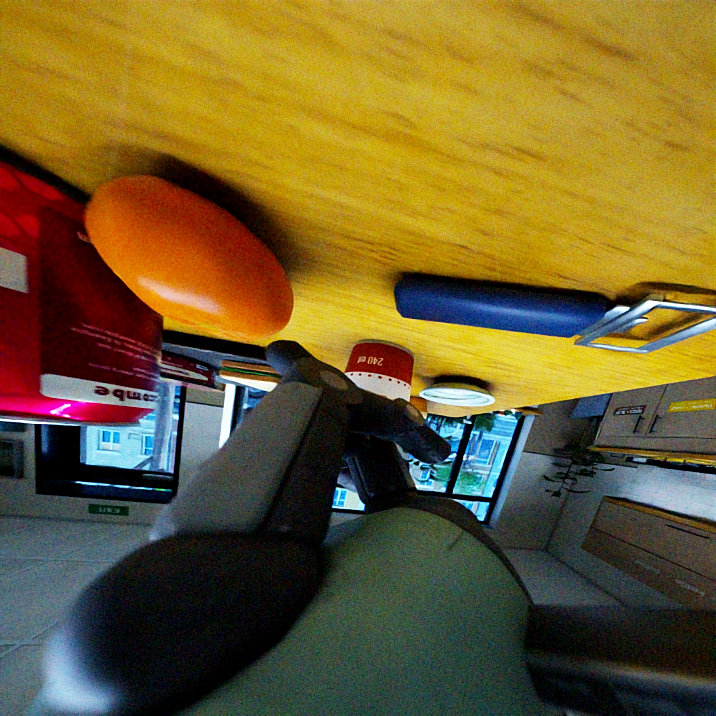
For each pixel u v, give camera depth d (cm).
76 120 6.1
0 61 5.2
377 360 17.7
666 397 146.5
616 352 14.3
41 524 180.5
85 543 166.1
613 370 17.1
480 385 26.7
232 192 7.5
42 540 162.6
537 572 218.7
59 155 7.1
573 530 243.9
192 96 5.3
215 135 6.0
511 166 5.8
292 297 10.4
